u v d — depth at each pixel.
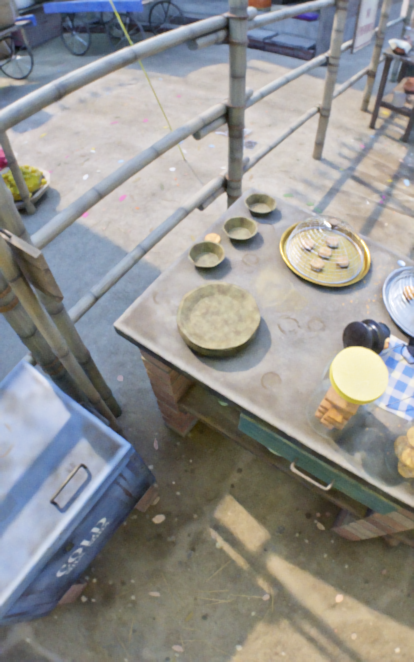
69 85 0.886
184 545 1.466
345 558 1.407
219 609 1.323
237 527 1.501
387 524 1.033
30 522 0.843
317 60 2.061
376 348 0.886
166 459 1.663
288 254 1.102
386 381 0.676
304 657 1.199
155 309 1.022
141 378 1.873
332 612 1.291
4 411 0.999
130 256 1.612
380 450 0.806
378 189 2.634
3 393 1.028
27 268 0.722
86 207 1.214
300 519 1.507
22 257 0.690
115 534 1.490
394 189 2.641
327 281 1.056
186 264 1.102
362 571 1.371
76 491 0.887
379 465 0.788
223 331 0.936
